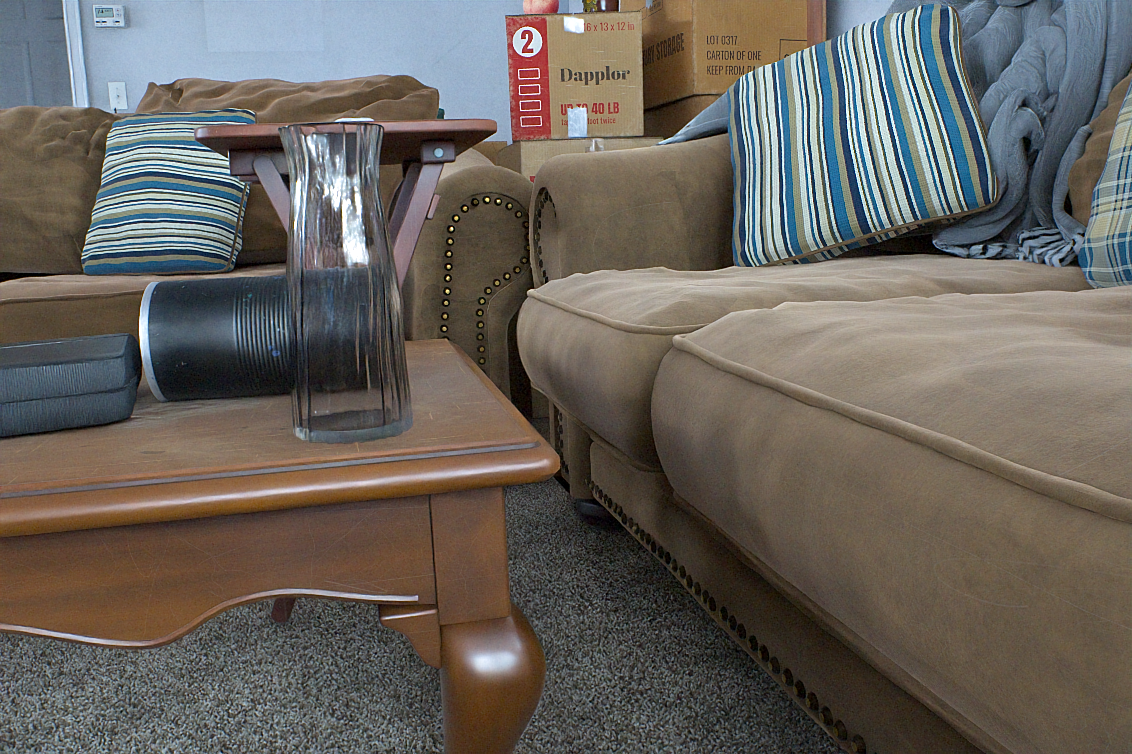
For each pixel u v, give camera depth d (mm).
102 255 1801
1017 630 342
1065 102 1111
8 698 1023
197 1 3818
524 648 603
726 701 969
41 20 4754
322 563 579
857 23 2337
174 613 562
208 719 973
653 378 812
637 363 819
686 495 713
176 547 556
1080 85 1117
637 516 1184
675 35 2365
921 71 1185
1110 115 1081
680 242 1393
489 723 602
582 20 2230
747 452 552
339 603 1266
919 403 461
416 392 746
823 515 467
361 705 992
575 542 1478
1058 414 390
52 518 504
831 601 490
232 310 704
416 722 958
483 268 1670
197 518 556
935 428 433
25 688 1047
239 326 702
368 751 901
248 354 705
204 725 958
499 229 1666
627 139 2294
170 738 932
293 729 955
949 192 1123
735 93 1391
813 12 1974
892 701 641
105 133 2037
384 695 1010
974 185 1111
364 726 948
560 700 989
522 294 1686
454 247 1651
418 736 929
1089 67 1122
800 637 761
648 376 813
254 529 565
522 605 1235
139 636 560
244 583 569
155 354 694
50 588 542
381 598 590
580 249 1353
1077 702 317
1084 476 345
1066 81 1112
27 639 1174
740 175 1307
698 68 2300
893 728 642
